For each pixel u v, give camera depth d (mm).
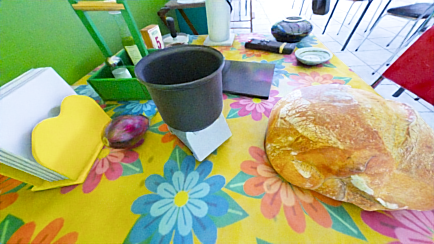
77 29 571
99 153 276
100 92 365
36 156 193
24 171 212
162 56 217
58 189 236
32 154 200
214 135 252
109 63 344
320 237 177
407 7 1693
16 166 202
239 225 188
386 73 592
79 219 206
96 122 288
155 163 254
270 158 221
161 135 297
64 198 226
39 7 473
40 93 218
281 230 183
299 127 193
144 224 195
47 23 489
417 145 163
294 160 195
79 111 256
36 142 194
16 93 194
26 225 207
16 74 424
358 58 1957
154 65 212
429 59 494
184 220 195
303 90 248
